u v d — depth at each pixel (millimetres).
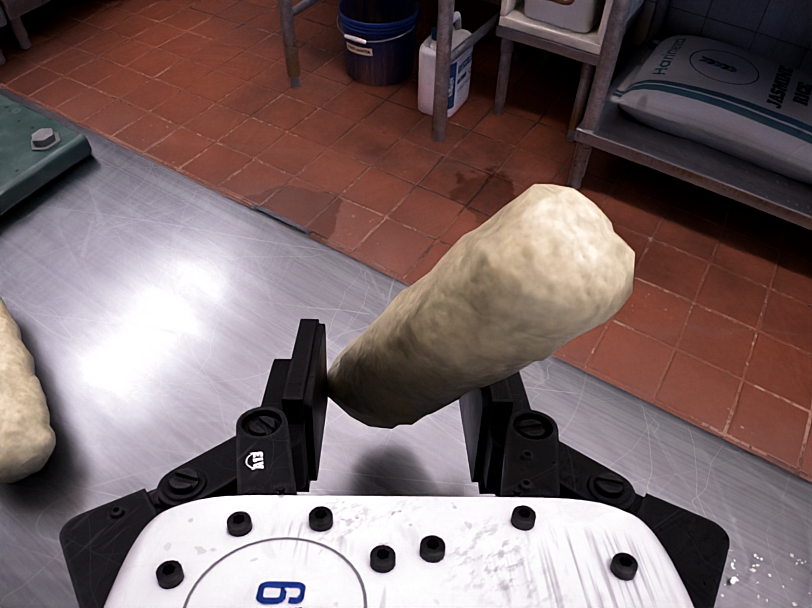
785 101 1403
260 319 263
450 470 219
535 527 107
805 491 212
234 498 112
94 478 216
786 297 1436
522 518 106
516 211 111
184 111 1944
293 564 97
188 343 255
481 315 117
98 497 212
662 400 1257
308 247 292
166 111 1946
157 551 100
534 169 1743
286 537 103
